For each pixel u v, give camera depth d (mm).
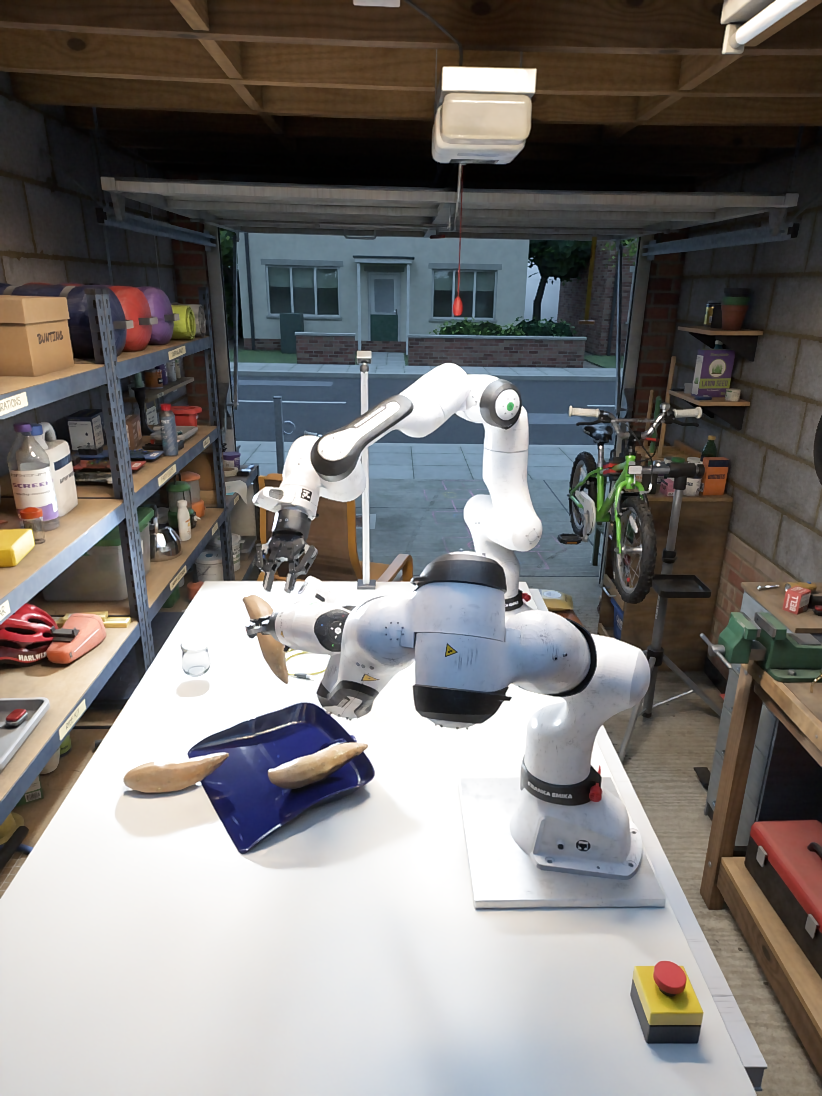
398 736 1580
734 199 2459
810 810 2328
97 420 2579
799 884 1946
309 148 3172
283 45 2028
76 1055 936
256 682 1782
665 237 3999
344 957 1068
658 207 2923
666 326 4161
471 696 854
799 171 2926
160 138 3142
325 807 1365
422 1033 965
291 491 1535
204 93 2404
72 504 1912
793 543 2922
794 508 2917
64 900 1159
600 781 1220
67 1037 957
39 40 2010
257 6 1664
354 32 1686
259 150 3169
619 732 3215
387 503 6487
